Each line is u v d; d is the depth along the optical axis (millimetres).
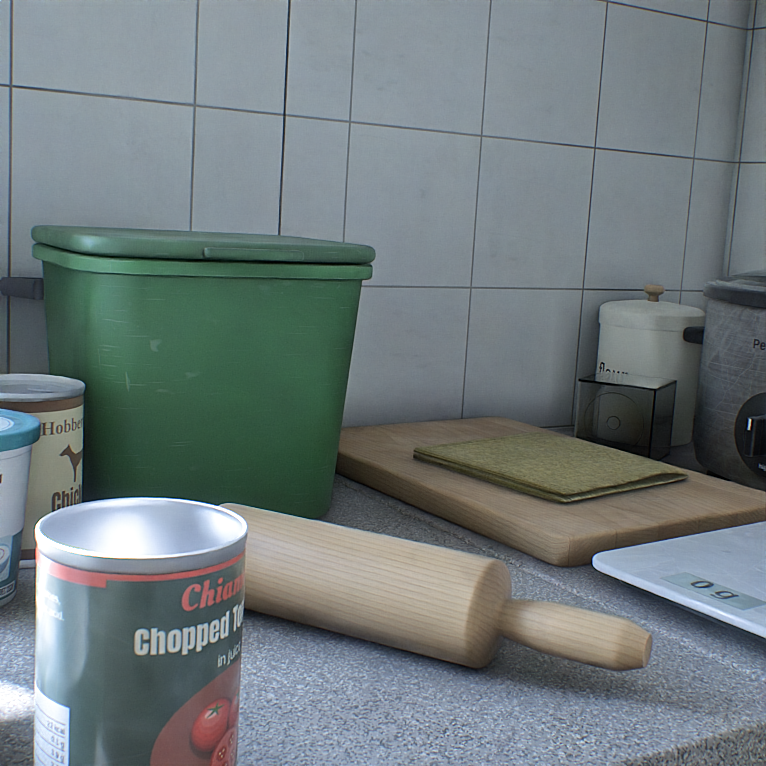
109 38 901
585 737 499
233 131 971
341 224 1042
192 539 448
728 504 846
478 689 543
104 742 385
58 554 382
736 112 1303
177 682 388
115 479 741
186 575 383
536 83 1139
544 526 756
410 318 1100
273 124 990
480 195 1123
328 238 1037
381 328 1084
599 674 570
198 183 961
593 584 710
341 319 789
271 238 842
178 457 750
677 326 1140
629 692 550
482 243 1134
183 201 956
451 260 1116
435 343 1121
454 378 1141
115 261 700
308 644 586
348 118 1029
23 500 615
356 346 1072
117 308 713
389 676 552
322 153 1020
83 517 434
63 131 893
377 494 900
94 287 715
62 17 879
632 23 1196
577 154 1183
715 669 585
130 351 720
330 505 859
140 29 913
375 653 579
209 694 398
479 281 1139
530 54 1129
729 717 528
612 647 525
